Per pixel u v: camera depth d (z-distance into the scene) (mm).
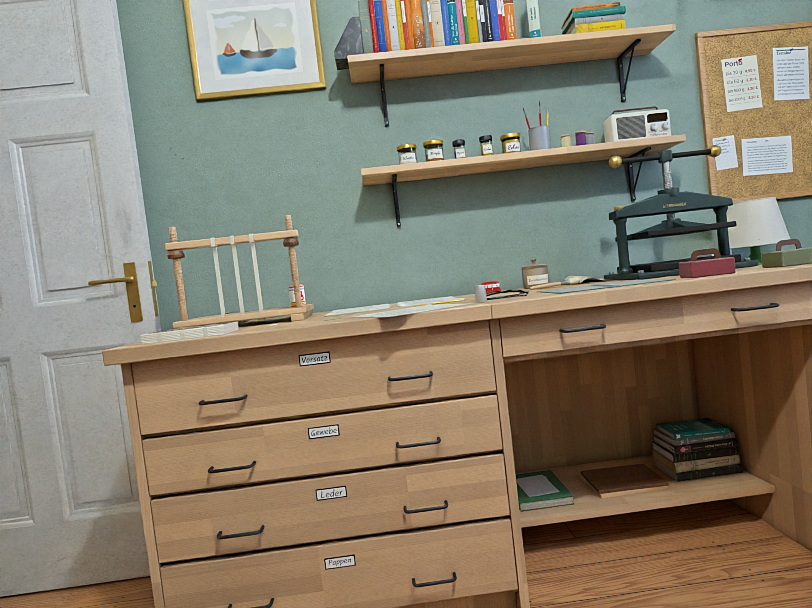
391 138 2005
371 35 1815
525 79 2022
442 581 1322
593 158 1990
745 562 1528
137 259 1790
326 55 1982
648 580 1496
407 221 2020
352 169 2002
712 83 2045
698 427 1813
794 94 2062
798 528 1586
